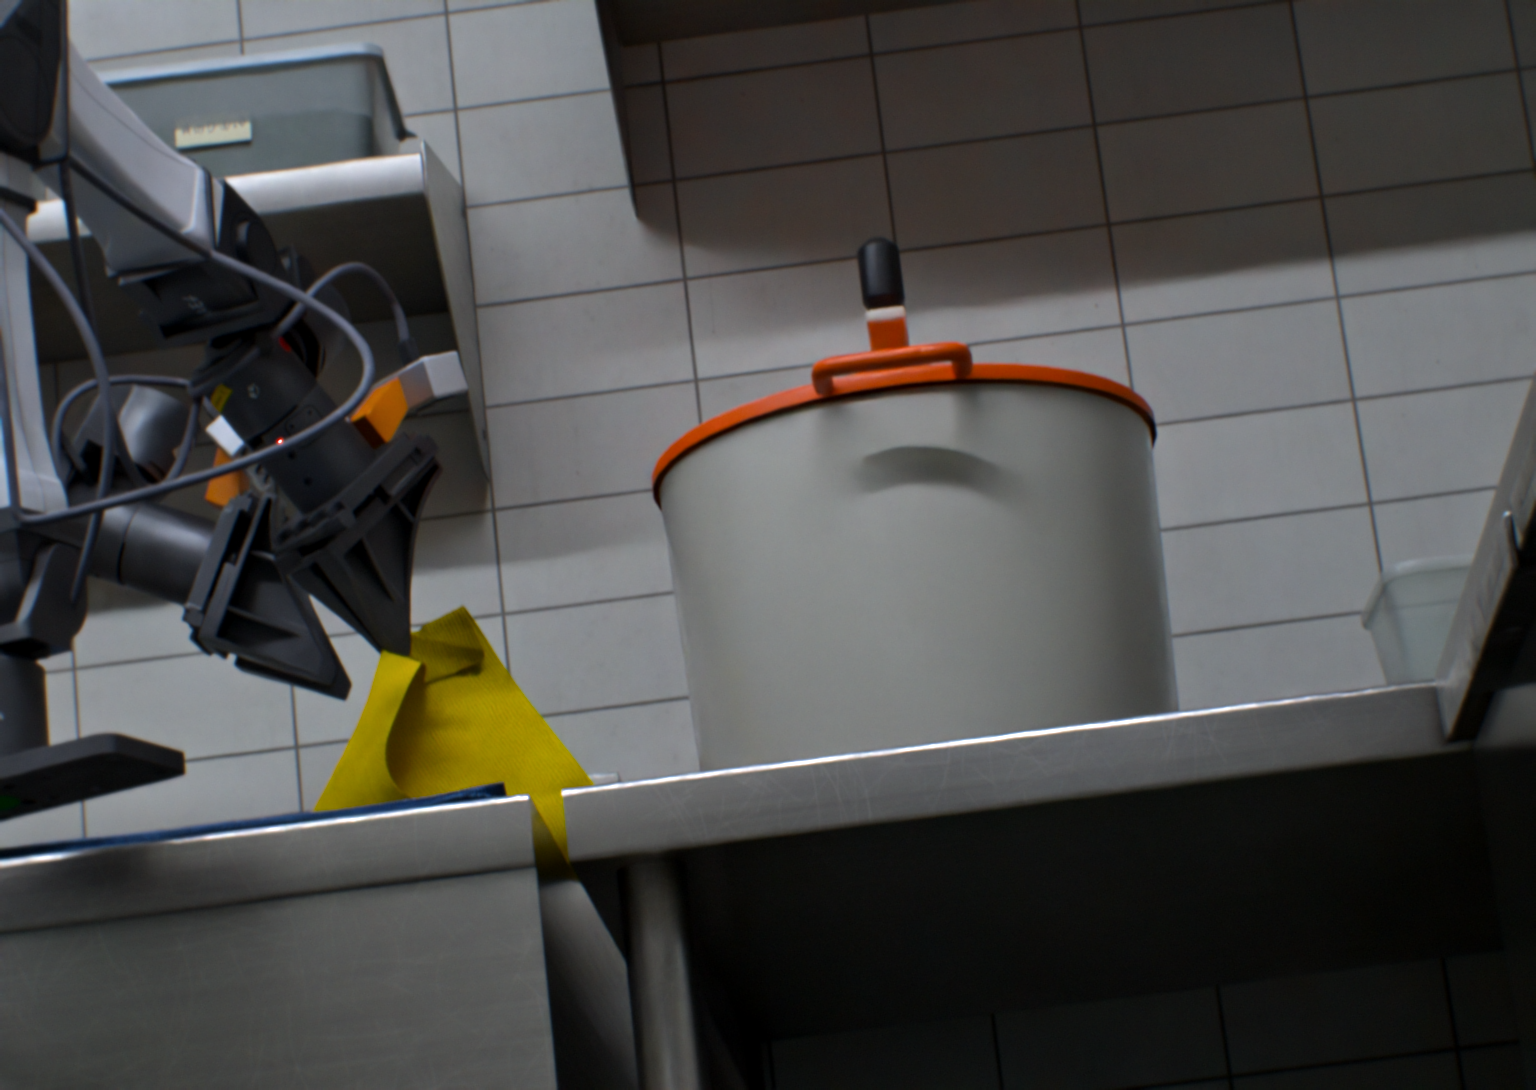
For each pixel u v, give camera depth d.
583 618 2.802
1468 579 1.934
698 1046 2.135
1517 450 1.726
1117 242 2.851
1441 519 2.779
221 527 2.534
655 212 2.882
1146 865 2.308
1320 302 2.829
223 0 2.951
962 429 2.320
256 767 2.788
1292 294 2.832
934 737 2.273
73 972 2.143
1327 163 2.857
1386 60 2.876
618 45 2.903
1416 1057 2.678
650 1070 2.128
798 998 2.575
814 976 2.512
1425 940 2.626
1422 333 2.817
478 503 2.830
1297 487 2.793
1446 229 2.837
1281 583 2.774
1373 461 2.794
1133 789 2.128
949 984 2.587
